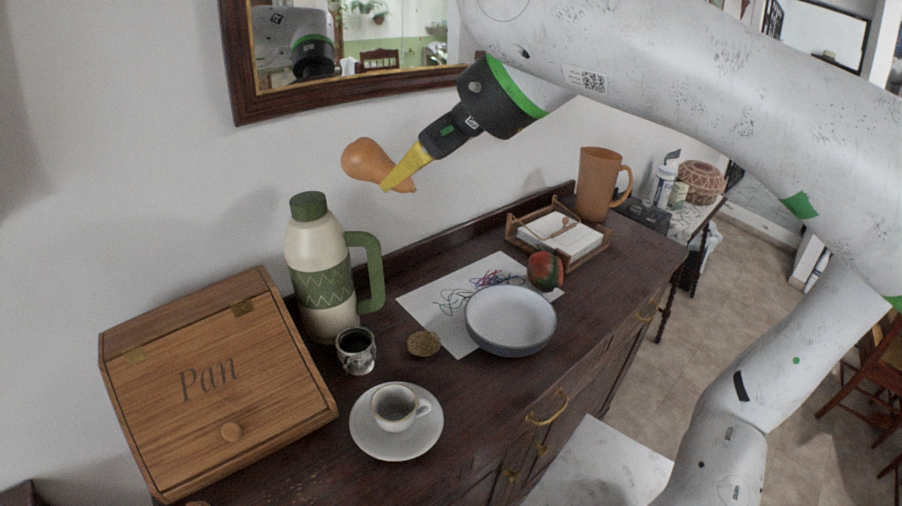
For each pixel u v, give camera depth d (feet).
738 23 0.550
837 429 4.029
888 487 2.913
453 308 2.493
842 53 8.797
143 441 1.250
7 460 1.243
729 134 0.623
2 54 0.769
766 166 0.601
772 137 0.551
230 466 1.422
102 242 1.444
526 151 3.322
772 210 9.426
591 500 1.842
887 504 2.711
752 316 6.435
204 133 1.605
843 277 0.964
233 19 1.368
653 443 4.417
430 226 2.966
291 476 1.499
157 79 1.332
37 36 0.855
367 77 1.992
